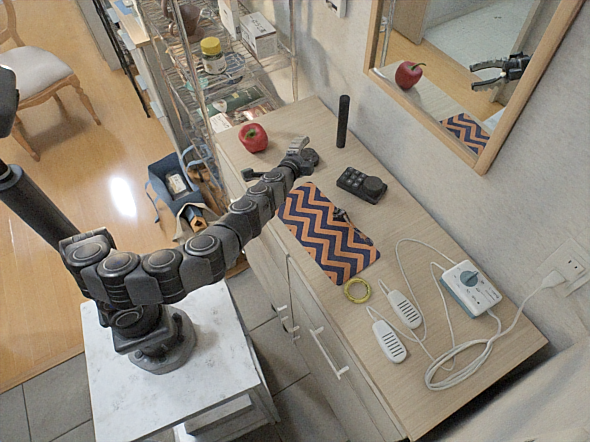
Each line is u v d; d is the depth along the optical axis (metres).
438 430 0.916
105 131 2.570
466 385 0.740
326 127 1.158
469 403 1.039
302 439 1.520
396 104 0.913
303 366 1.679
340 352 0.872
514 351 0.773
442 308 0.829
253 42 1.161
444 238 0.928
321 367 1.220
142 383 0.917
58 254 2.038
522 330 0.796
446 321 0.813
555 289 0.726
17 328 1.812
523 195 0.698
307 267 0.895
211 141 1.283
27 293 1.914
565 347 0.766
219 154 1.175
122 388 0.912
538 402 0.468
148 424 0.867
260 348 1.729
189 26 1.213
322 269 0.888
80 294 1.903
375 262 0.897
